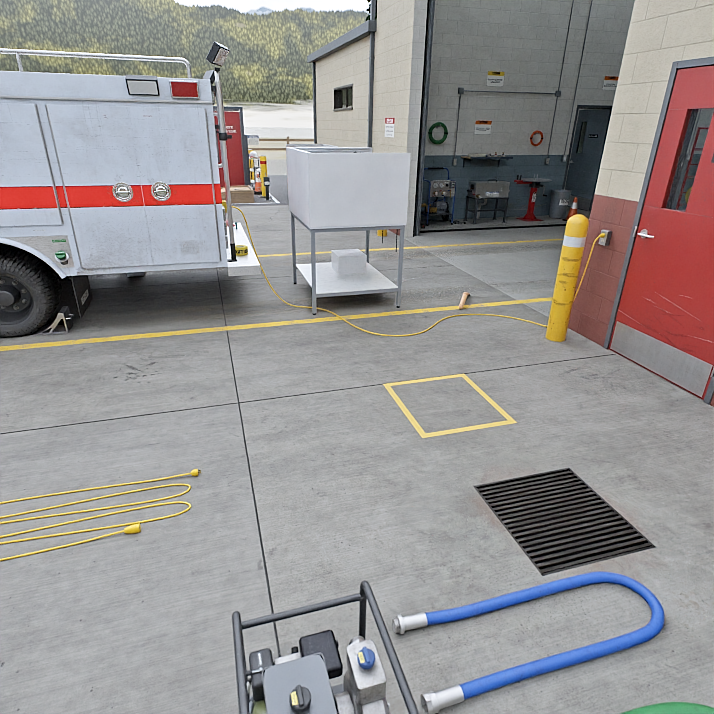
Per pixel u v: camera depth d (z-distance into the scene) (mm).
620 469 2781
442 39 8802
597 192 4216
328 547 2240
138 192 4090
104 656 1775
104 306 5128
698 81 3292
